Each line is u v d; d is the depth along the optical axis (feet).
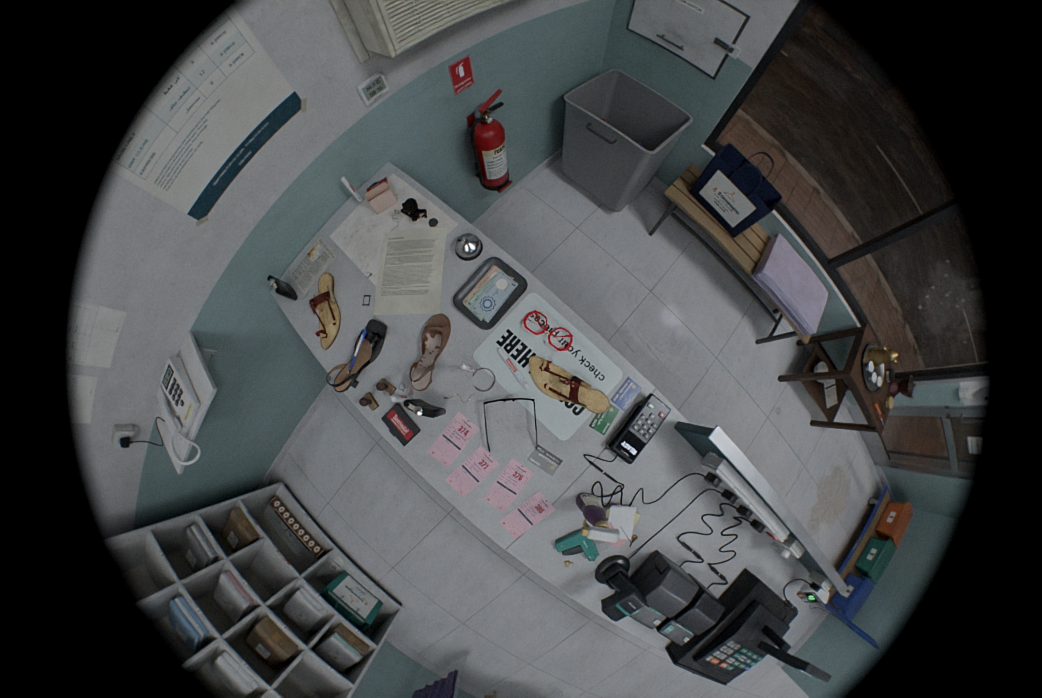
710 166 3.825
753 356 5.841
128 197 0.779
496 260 2.842
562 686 5.079
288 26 0.953
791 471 5.587
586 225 6.088
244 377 3.282
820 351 5.141
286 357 3.913
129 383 1.470
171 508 2.665
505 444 2.729
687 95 3.659
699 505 2.665
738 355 5.842
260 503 4.838
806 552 2.076
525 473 2.702
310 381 4.914
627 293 5.953
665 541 2.632
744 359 5.835
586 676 5.114
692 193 4.604
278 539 5.035
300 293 2.864
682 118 4.066
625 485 2.692
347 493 5.567
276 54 1.086
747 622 2.058
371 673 3.831
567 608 5.343
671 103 3.947
